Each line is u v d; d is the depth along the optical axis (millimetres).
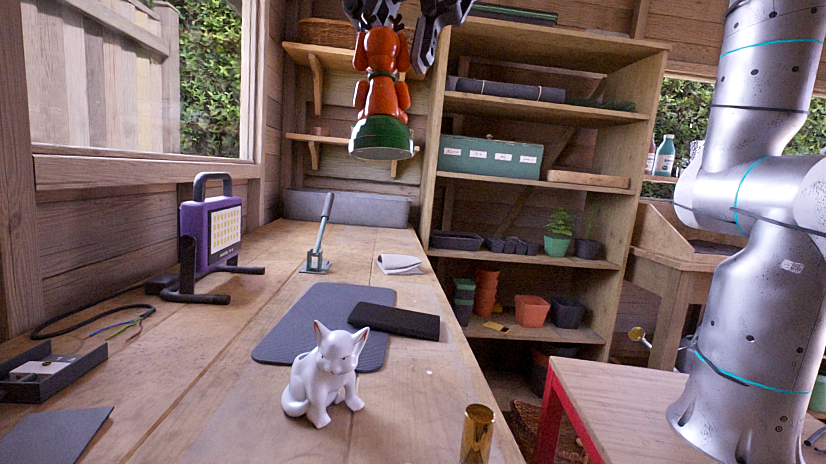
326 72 1584
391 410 359
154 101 1873
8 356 386
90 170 516
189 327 488
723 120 508
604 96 1690
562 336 1528
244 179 1198
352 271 825
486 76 1685
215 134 2086
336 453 298
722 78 513
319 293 652
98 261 602
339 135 1677
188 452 285
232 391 364
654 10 1694
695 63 1709
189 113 2076
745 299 468
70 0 1290
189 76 2050
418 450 310
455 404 378
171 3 1972
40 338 423
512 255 1475
